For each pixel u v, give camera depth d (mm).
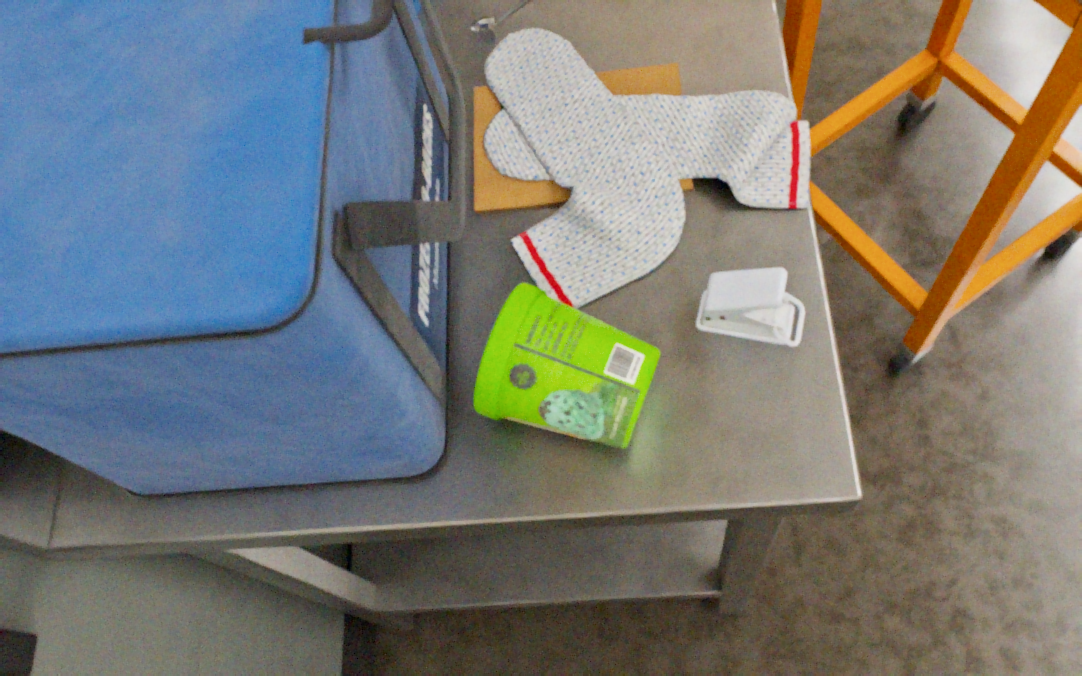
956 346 1554
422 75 697
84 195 457
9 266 446
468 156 783
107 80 486
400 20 643
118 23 502
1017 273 1589
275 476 660
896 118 1747
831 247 1661
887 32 1828
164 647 885
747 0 805
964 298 1371
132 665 830
